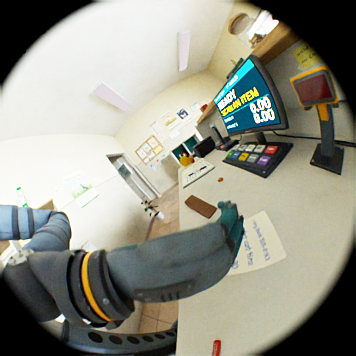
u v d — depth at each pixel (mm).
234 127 296
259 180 172
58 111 404
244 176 231
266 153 171
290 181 87
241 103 179
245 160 252
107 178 1545
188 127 2376
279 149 127
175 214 1683
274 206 99
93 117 1217
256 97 110
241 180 230
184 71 1371
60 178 652
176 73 1373
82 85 426
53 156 584
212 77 1557
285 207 76
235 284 55
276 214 86
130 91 1312
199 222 228
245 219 132
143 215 1853
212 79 1596
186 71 1390
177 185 3009
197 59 937
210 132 850
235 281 59
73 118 789
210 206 238
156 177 3029
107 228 1005
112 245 897
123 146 2699
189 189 441
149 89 1605
